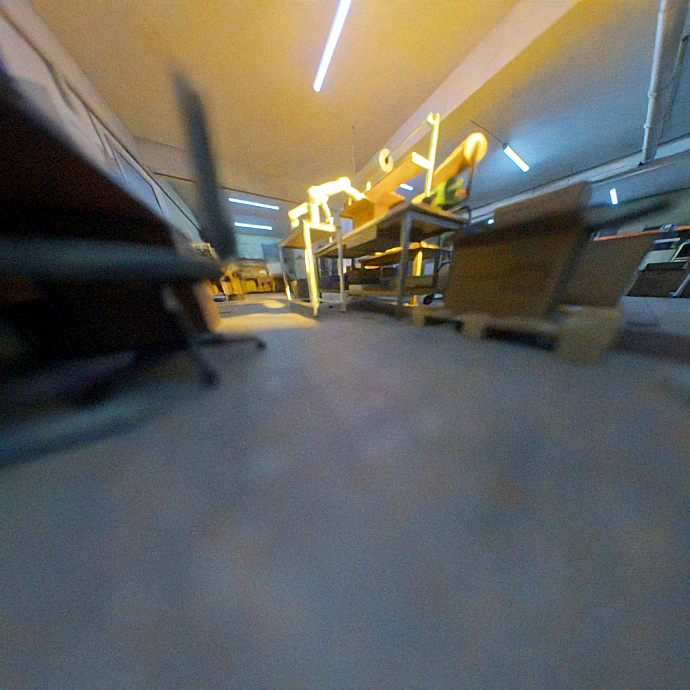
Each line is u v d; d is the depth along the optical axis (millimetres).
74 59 1502
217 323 1246
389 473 273
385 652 141
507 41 1369
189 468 293
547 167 3254
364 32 1407
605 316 716
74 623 159
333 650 143
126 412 385
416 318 1161
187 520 227
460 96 1693
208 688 131
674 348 672
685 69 1752
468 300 913
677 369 530
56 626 158
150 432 370
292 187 3366
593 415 370
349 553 194
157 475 284
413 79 1748
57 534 218
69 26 1315
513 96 1950
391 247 1711
